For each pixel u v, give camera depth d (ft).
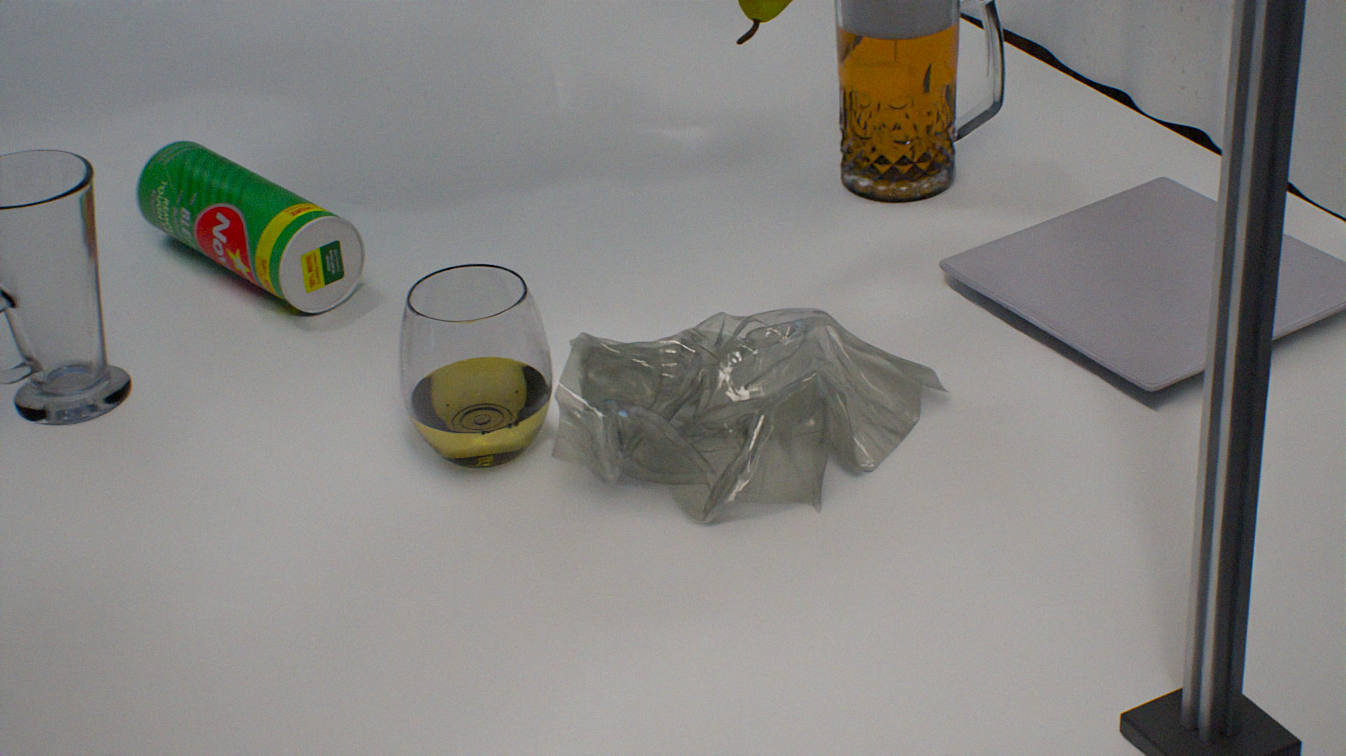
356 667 3.759
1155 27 5.351
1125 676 3.634
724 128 5.542
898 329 4.637
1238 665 3.377
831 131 5.492
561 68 5.921
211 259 5.074
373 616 3.879
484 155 5.479
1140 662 3.663
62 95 5.922
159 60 6.100
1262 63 2.859
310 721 3.646
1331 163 4.938
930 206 5.113
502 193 5.291
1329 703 3.556
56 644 3.865
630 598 3.882
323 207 5.275
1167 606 3.787
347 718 3.646
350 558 4.033
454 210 5.226
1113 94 7.133
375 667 3.756
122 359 4.701
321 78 5.942
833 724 3.566
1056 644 3.713
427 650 3.788
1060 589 3.841
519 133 5.580
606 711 3.623
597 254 4.998
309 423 4.440
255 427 4.439
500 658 3.758
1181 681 3.617
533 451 4.307
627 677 3.695
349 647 3.808
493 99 5.769
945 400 4.387
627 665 3.722
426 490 4.210
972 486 4.124
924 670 3.671
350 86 5.887
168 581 4.004
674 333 4.672
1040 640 3.724
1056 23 5.757
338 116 5.724
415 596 3.922
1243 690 3.591
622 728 3.585
